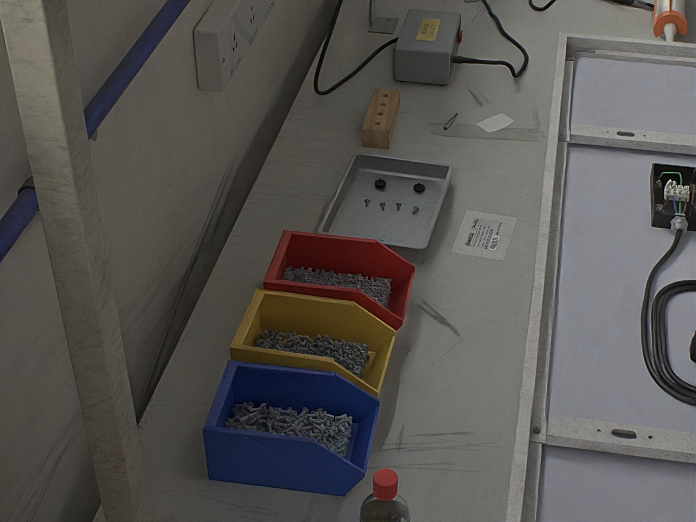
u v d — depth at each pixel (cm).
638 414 122.7
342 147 170.9
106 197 122.4
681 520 111.1
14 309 103.6
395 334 132.0
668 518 111.3
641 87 179.4
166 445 123.4
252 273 147.0
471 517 115.2
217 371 132.5
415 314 140.3
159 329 145.1
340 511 116.0
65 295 79.2
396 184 162.2
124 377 86.2
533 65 190.9
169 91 138.3
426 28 187.5
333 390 122.8
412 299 142.6
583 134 163.8
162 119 137.0
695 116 172.2
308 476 116.5
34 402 110.2
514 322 139.0
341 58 193.4
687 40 198.0
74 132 71.9
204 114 153.2
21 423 107.8
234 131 168.5
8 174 99.4
